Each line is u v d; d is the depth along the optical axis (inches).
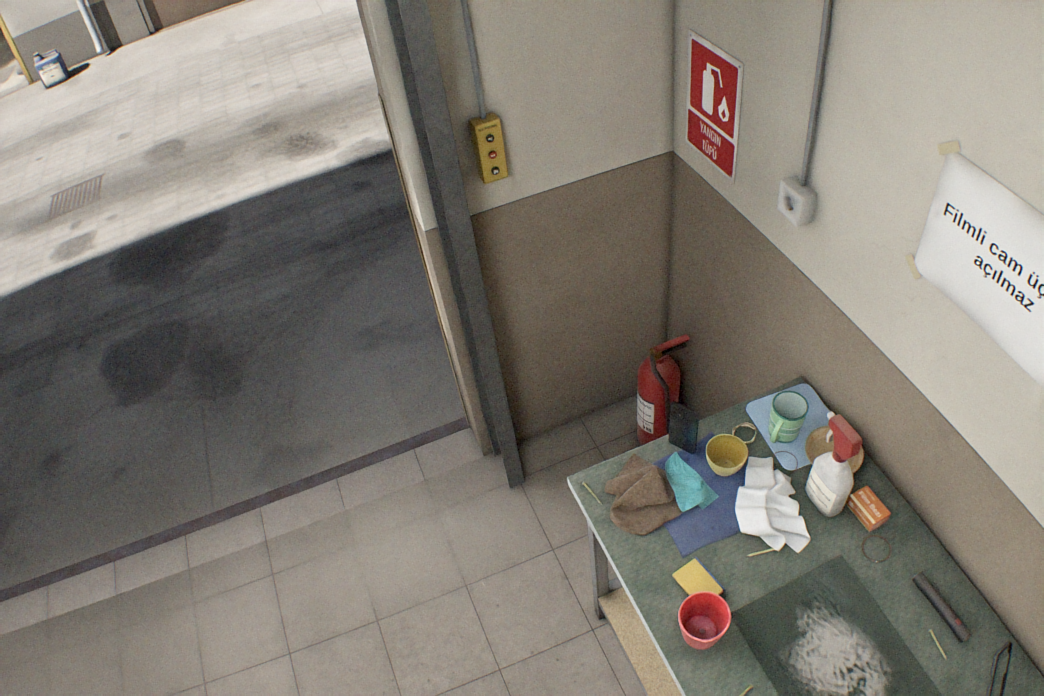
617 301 99.54
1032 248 41.19
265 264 151.20
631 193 87.51
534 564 98.01
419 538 102.72
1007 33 36.91
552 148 78.84
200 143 194.75
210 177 180.27
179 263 155.80
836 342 67.24
